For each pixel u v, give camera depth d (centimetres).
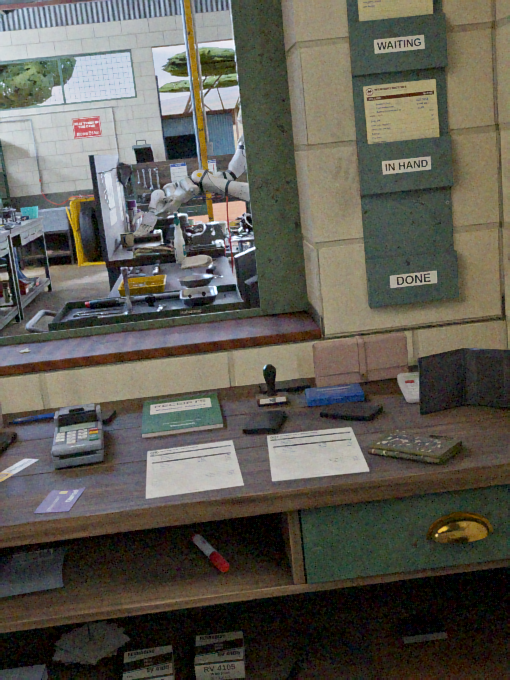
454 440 134.7
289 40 181.0
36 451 155.0
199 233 475.9
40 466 147.0
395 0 169.3
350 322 183.4
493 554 133.0
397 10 169.6
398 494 127.5
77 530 125.0
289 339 183.2
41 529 124.6
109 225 488.6
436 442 134.4
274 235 198.9
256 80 191.4
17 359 184.5
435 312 184.3
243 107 192.4
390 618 181.5
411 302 181.0
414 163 174.9
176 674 169.9
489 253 182.5
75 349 188.4
